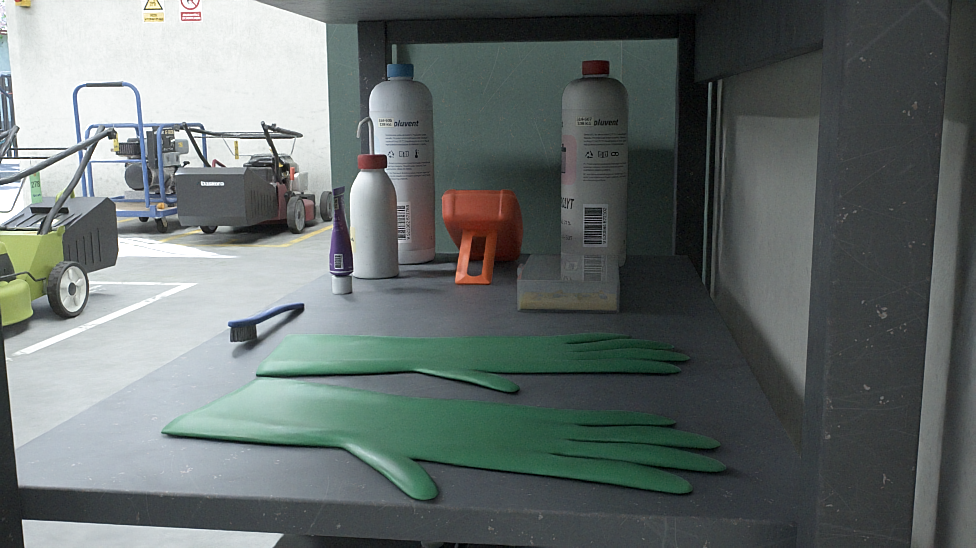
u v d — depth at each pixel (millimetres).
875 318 382
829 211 386
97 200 3305
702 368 712
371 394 630
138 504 488
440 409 602
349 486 491
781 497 473
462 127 1434
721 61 933
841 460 394
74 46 5830
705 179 1262
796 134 757
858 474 394
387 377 694
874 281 380
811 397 414
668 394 647
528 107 1418
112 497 489
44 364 2427
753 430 573
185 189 4544
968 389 391
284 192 5058
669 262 1217
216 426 568
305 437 552
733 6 848
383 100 1178
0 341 475
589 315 902
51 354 2529
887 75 366
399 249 1206
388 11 1171
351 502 472
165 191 5451
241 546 1393
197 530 1448
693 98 1243
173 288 3487
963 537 393
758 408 615
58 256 3028
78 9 5786
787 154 793
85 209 3237
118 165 5928
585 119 1129
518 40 1266
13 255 2918
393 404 612
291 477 504
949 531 409
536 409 598
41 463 527
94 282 3623
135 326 2860
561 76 1404
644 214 1414
